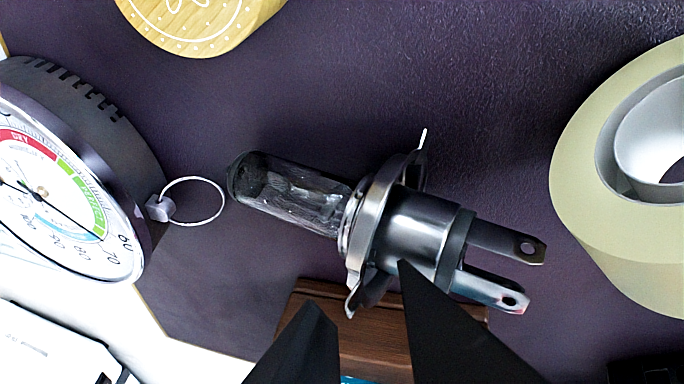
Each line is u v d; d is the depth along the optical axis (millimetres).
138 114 126
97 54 112
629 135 70
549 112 91
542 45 81
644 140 71
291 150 120
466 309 148
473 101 95
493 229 88
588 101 81
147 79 115
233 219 151
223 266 177
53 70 117
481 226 89
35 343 305
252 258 167
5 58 122
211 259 176
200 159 133
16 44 116
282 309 191
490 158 105
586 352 157
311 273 163
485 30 83
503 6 78
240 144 124
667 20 69
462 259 96
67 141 106
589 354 157
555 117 92
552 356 165
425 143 102
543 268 128
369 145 112
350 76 99
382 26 88
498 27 81
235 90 110
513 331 158
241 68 105
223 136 123
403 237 89
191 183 143
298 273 166
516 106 93
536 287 136
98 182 112
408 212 90
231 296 196
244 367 266
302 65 100
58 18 106
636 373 147
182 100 117
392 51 92
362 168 118
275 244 156
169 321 244
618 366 153
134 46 107
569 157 76
